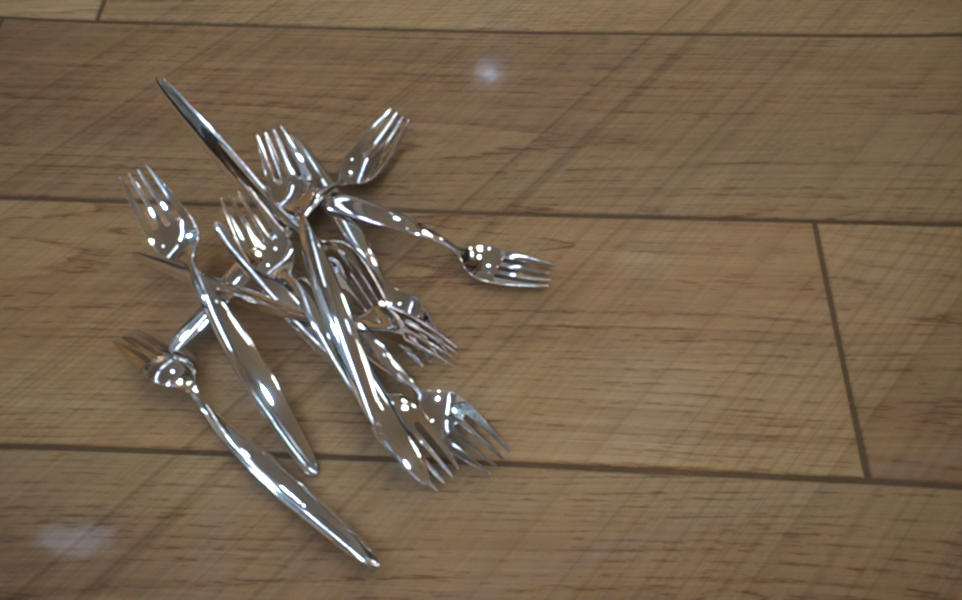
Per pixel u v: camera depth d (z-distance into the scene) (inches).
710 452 14.51
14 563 13.83
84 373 15.60
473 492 14.22
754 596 13.26
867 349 15.50
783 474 14.32
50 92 19.40
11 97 19.33
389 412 13.97
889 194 17.33
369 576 13.55
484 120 18.70
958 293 16.07
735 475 14.35
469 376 15.37
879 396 15.00
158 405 15.22
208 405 14.93
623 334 15.76
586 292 16.26
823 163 17.80
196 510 14.19
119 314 16.25
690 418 14.85
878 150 17.95
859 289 16.17
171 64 19.80
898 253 16.58
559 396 15.12
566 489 14.22
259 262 15.53
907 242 16.71
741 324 15.82
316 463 14.43
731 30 19.99
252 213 15.86
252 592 13.47
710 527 13.84
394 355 15.63
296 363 15.60
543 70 19.46
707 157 17.97
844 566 13.48
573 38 19.99
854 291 16.15
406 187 17.74
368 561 13.21
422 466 13.71
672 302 16.10
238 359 14.56
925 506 13.96
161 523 14.09
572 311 16.04
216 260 16.86
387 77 19.46
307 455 14.40
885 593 13.26
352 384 13.90
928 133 18.16
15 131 18.78
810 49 19.58
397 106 18.97
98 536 14.00
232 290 15.14
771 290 16.19
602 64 19.51
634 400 15.05
